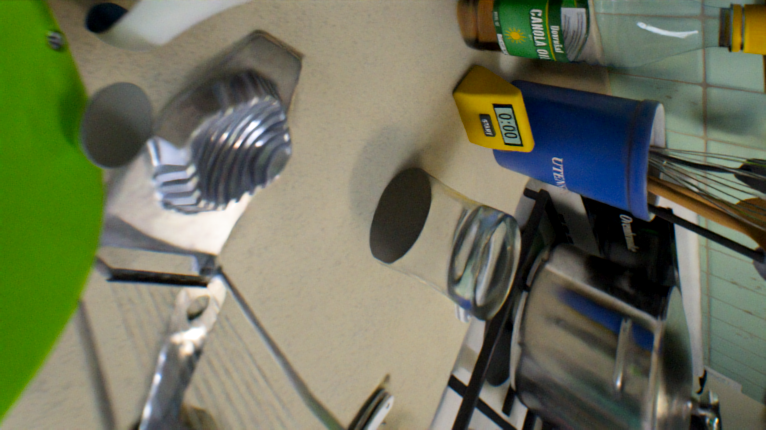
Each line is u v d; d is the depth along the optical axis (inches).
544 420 18.38
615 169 14.14
